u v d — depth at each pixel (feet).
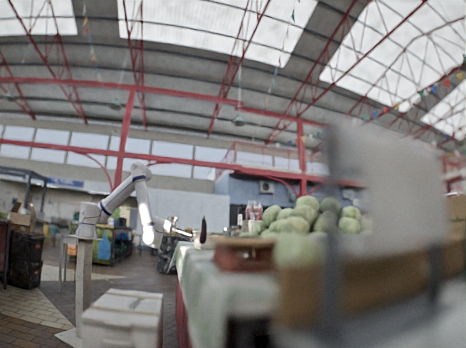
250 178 42.417
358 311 1.164
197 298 2.372
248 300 1.363
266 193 42.646
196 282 2.577
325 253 0.935
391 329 0.821
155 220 6.394
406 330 0.773
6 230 7.068
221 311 1.354
